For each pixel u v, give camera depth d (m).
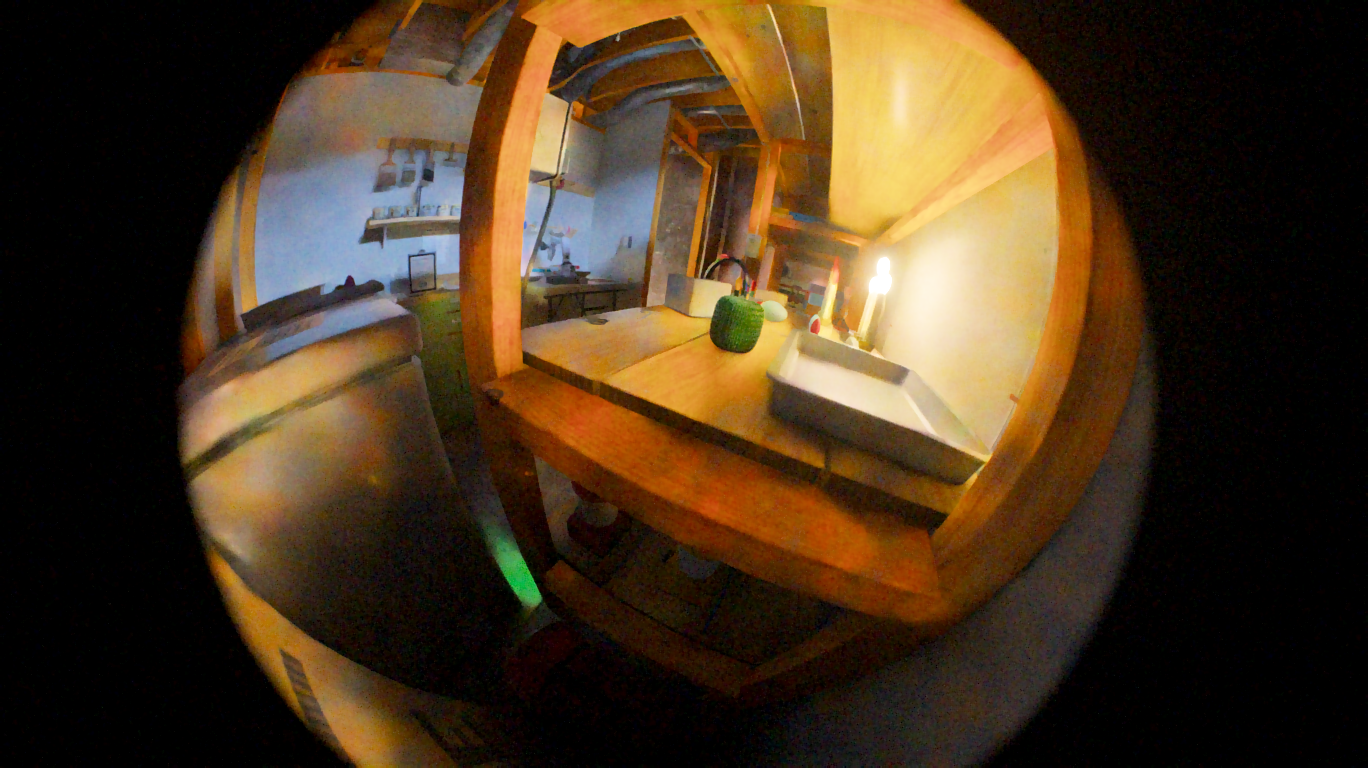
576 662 0.412
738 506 0.163
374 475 0.237
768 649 0.345
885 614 0.112
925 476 0.172
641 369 0.287
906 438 0.171
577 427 0.214
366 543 0.221
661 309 0.631
